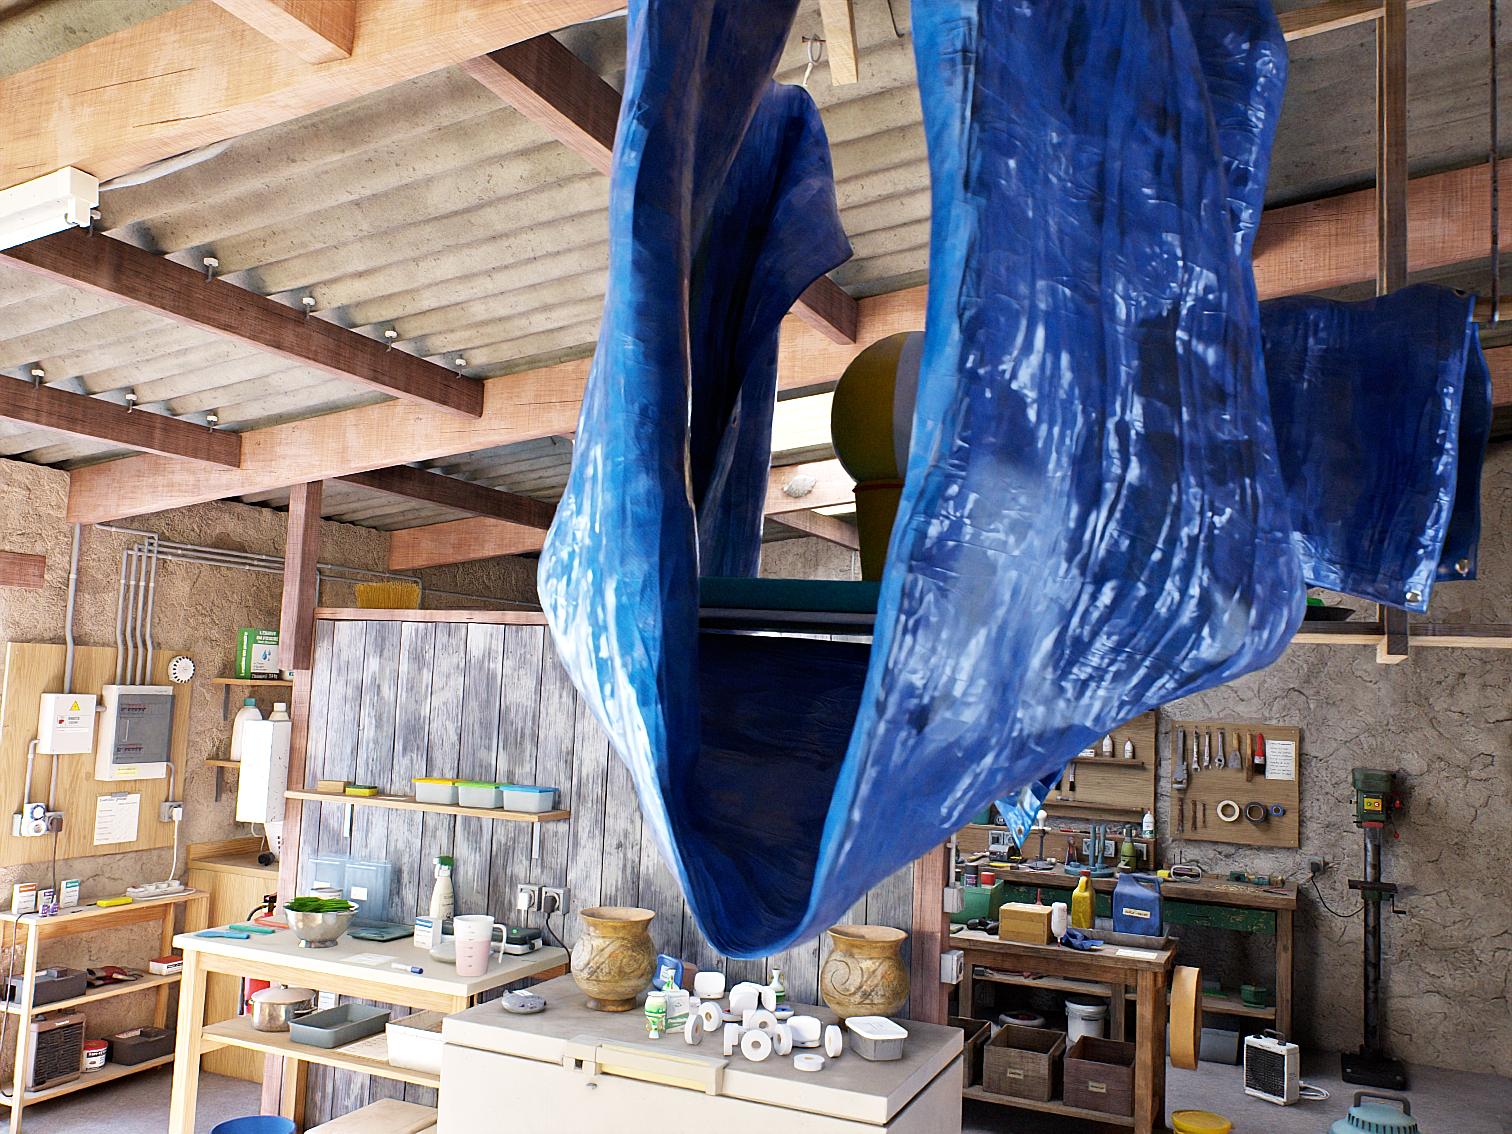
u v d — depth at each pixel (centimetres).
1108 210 110.4
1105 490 109.0
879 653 98.0
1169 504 111.6
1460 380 169.0
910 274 385.6
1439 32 267.4
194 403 457.1
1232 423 117.2
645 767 104.5
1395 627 183.3
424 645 467.1
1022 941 526.0
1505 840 653.2
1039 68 107.1
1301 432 175.3
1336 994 676.9
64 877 524.1
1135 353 111.1
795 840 121.1
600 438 125.6
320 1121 464.6
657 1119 323.6
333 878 473.4
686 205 117.9
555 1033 341.4
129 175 234.5
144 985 530.5
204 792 589.8
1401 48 190.8
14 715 501.2
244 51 212.4
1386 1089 612.1
